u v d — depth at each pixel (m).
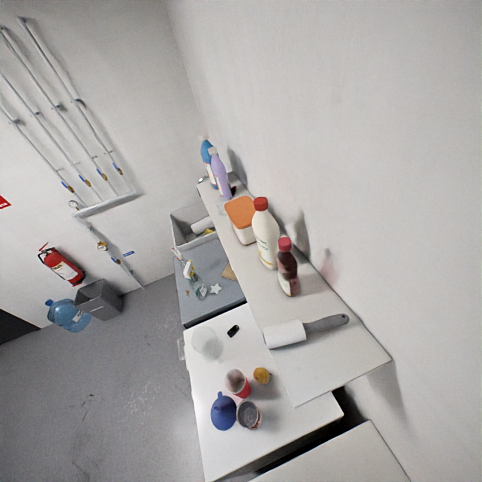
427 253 0.299
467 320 0.283
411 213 0.298
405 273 0.351
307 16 0.332
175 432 1.555
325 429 0.973
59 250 2.056
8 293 2.164
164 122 1.684
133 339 2.179
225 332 1.128
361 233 0.416
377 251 0.393
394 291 0.393
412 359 0.421
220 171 1.006
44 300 2.352
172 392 1.747
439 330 0.332
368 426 0.758
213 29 0.720
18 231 1.837
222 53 0.729
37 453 1.668
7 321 2.371
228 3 0.552
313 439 1.200
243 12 0.501
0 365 2.341
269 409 0.858
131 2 1.262
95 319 2.483
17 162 1.550
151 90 1.539
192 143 1.843
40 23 1.206
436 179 0.250
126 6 1.266
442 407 0.395
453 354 0.325
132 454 1.524
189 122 1.738
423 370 0.404
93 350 2.199
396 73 0.245
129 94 1.514
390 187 0.313
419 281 0.331
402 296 0.378
